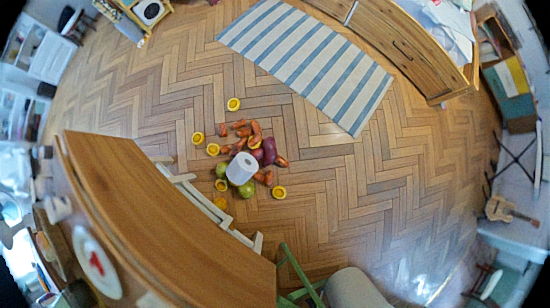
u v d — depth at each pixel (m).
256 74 0.981
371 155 0.967
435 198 0.958
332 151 0.967
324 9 0.953
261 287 0.423
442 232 0.947
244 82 0.979
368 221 0.953
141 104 0.974
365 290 0.678
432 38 0.566
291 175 0.962
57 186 0.220
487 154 0.973
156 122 0.970
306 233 0.950
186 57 0.986
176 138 0.967
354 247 0.947
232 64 0.984
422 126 0.976
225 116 0.972
